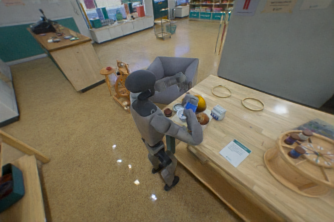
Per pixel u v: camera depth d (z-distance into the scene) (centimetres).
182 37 508.9
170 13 754.1
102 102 258.0
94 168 163.2
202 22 652.9
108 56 432.7
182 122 93.7
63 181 155.4
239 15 197.1
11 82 324.7
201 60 352.2
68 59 240.3
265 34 187.4
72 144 192.2
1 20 391.8
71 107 255.2
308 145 57.3
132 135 194.8
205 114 91.0
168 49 430.1
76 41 240.9
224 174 121.7
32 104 272.9
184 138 63.1
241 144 77.4
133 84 53.9
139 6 597.9
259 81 224.0
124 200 135.9
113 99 261.8
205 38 477.6
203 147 78.5
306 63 175.0
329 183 47.7
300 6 156.2
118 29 554.6
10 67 424.9
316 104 189.7
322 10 148.4
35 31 295.2
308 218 53.8
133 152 174.7
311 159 53.3
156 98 191.1
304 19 158.7
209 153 75.5
